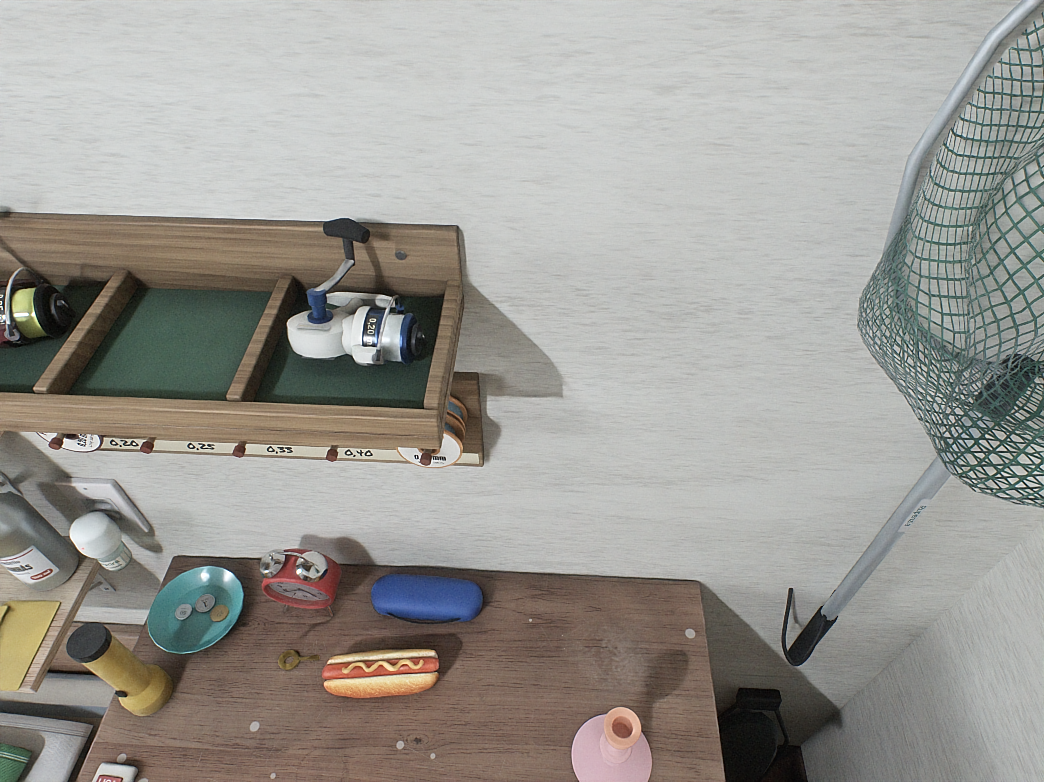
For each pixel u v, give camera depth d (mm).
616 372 699
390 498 900
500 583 1015
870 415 727
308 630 968
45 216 586
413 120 510
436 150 527
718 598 1064
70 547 980
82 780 843
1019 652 891
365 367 564
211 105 509
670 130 505
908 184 486
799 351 664
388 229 572
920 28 444
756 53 461
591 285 617
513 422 768
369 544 996
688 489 848
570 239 581
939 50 454
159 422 524
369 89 494
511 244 588
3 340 544
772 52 460
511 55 471
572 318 648
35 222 584
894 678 1198
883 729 1229
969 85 433
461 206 563
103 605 1213
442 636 962
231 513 951
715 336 655
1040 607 857
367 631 967
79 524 905
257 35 470
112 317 596
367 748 866
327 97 500
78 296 625
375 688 880
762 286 607
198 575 1007
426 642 956
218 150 537
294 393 545
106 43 480
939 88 472
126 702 869
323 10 456
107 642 783
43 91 508
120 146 539
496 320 655
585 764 846
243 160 542
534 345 677
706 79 476
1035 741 857
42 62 492
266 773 847
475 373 709
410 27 461
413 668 883
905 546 920
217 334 591
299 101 503
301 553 921
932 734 1078
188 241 591
